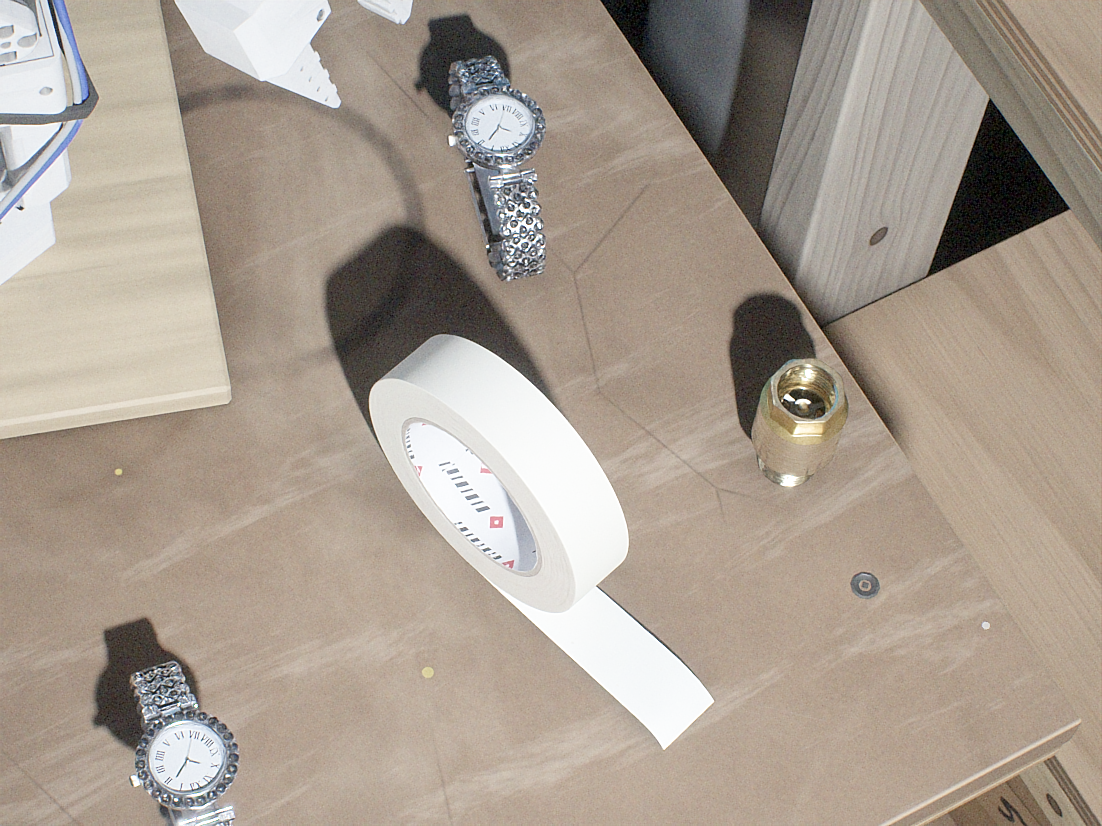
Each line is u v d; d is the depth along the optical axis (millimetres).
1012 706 999
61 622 990
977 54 1146
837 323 1466
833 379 992
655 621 1004
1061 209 2134
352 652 992
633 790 976
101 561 1001
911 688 999
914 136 1335
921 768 986
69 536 1004
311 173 1076
